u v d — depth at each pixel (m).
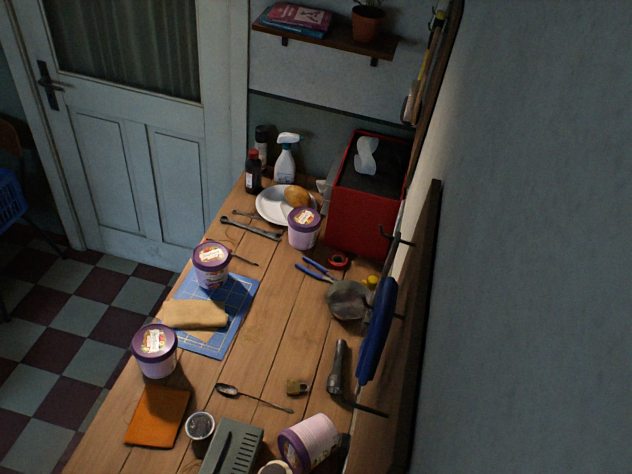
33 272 2.581
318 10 1.544
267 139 1.873
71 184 2.404
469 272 0.365
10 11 1.822
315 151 1.929
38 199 2.519
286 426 1.282
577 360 0.166
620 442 0.130
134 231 2.552
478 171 0.433
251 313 1.512
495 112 0.424
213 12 1.662
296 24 1.473
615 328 0.147
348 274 1.668
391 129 1.789
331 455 1.244
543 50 0.315
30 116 2.135
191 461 1.193
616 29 0.205
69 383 2.194
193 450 1.211
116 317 2.456
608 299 0.156
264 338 1.456
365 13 1.472
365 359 0.573
